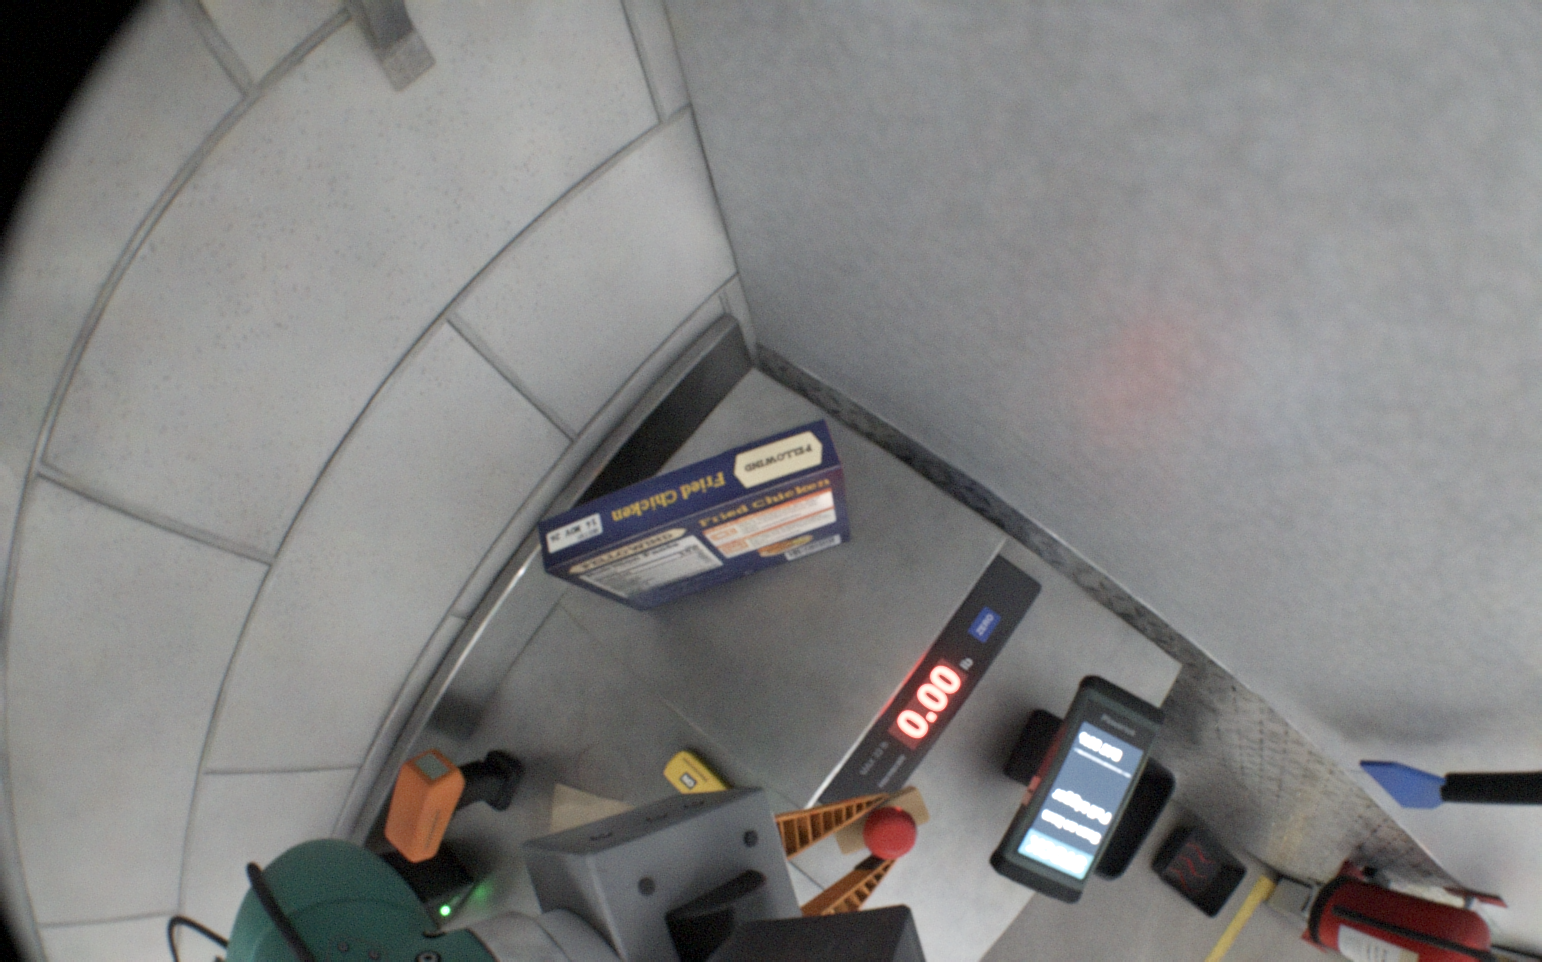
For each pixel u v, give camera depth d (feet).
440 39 0.432
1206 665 1.839
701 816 0.587
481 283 0.901
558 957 0.387
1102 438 1.254
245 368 0.508
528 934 0.399
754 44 0.745
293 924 0.246
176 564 0.496
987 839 1.642
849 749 1.480
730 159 1.125
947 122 0.738
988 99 0.654
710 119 1.013
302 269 0.517
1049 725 1.644
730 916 0.500
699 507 1.055
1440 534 0.683
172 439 0.410
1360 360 0.600
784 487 1.074
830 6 0.602
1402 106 0.266
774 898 0.627
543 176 0.843
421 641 1.344
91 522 0.267
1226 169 0.523
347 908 0.301
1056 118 0.621
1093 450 1.319
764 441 1.087
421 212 0.666
